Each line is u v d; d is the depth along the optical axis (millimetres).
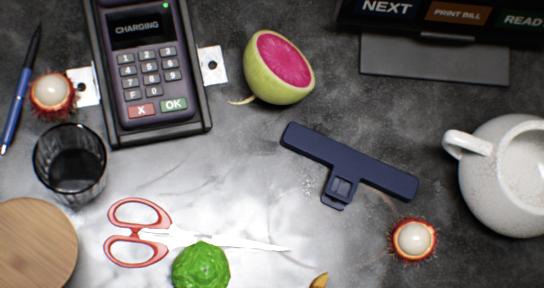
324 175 967
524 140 999
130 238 918
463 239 979
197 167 947
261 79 910
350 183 963
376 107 989
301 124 973
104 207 925
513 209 913
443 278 968
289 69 932
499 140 920
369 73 989
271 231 948
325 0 1002
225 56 973
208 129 931
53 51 945
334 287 948
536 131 993
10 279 792
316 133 961
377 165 964
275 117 970
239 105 966
